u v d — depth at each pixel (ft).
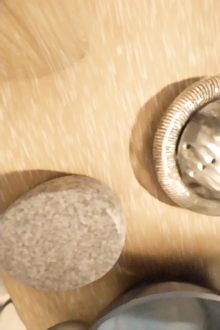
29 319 0.391
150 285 0.274
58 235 0.230
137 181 0.319
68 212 0.222
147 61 0.275
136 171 0.315
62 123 0.297
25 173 0.317
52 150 0.307
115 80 0.282
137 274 0.363
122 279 0.366
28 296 0.377
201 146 0.264
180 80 0.281
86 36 0.254
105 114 0.293
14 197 0.327
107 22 0.264
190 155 0.308
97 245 0.233
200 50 0.271
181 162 0.269
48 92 0.286
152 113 0.292
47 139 0.303
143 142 0.303
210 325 0.361
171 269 0.360
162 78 0.281
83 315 0.388
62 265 0.240
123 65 0.277
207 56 0.273
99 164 0.312
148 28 0.265
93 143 0.304
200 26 0.264
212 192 0.280
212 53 0.272
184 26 0.264
